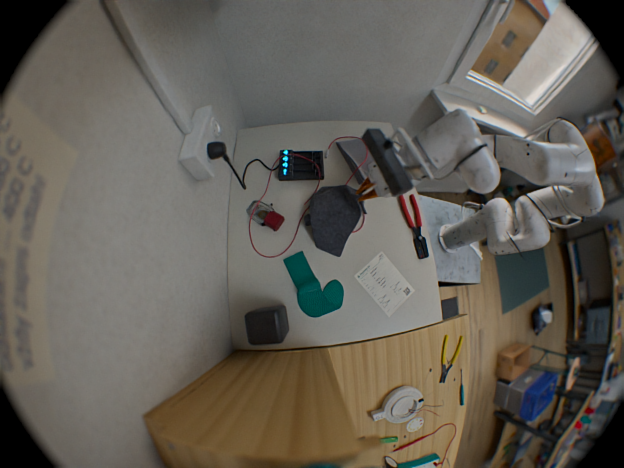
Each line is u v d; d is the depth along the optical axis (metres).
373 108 0.708
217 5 0.225
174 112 0.231
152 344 0.178
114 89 0.104
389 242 0.512
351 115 0.750
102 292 0.120
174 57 0.193
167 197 0.254
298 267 0.485
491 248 0.414
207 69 0.325
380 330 0.451
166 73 0.190
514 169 0.251
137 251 0.185
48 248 0.059
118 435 0.062
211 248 0.409
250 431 0.135
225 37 0.340
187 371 0.233
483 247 1.338
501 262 1.300
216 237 0.440
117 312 0.136
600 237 0.741
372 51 0.441
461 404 0.369
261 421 0.156
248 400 0.202
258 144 0.590
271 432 0.136
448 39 0.330
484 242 1.309
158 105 0.197
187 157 0.275
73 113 0.062
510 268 1.287
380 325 0.455
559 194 0.222
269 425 0.149
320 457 0.098
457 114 0.214
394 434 0.362
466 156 0.236
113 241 0.145
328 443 0.116
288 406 0.191
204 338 0.315
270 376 0.288
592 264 0.889
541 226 0.273
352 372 0.421
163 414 0.128
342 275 0.487
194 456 0.087
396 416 0.361
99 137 0.107
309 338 0.444
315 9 0.295
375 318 0.459
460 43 0.328
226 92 0.472
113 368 0.104
